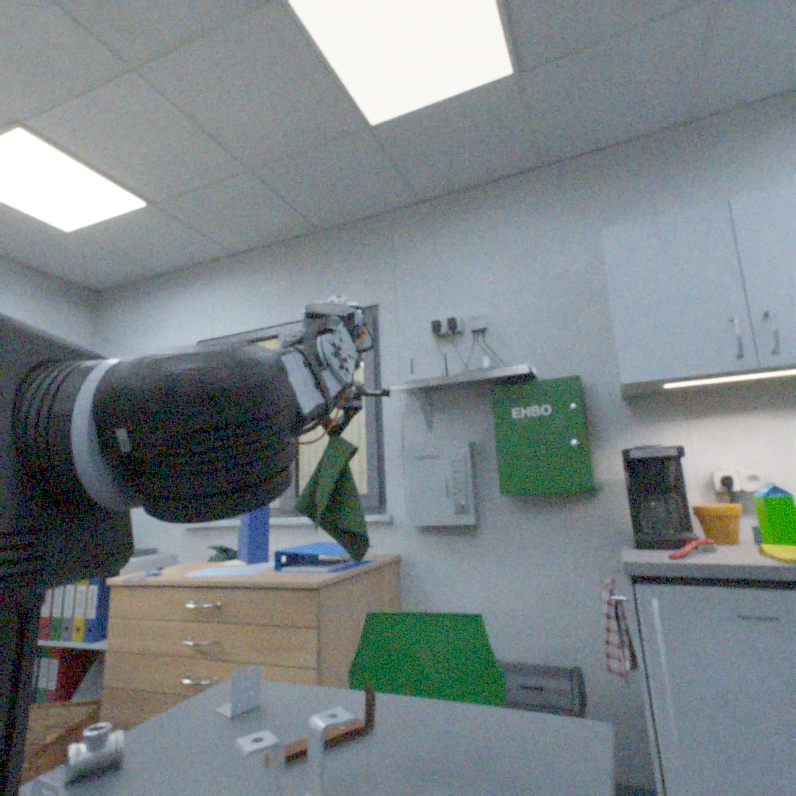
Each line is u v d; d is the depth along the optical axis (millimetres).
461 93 1910
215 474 291
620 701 1920
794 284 1646
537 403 2066
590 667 1975
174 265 3184
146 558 2705
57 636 2688
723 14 1686
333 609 1787
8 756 320
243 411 290
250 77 1816
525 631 2086
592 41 1750
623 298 1840
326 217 2715
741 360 1666
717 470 1915
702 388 1954
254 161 2251
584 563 2040
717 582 1425
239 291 3016
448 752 775
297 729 877
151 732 904
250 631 1779
